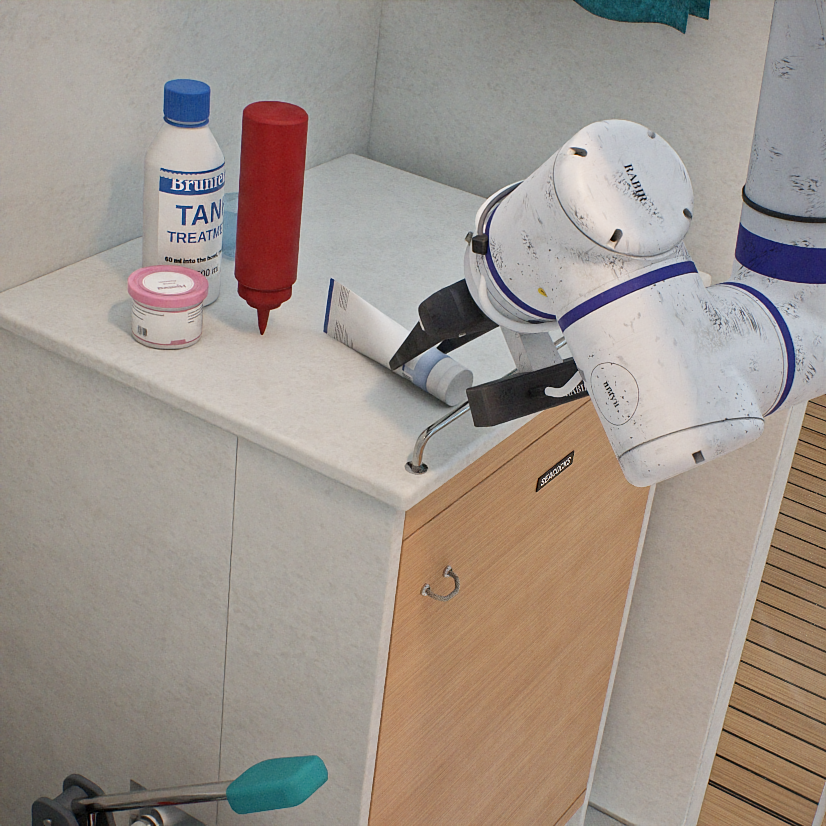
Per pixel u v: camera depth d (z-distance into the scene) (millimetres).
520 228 1057
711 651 1860
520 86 1723
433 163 1826
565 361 1172
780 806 2103
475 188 1806
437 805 1529
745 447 1731
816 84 1007
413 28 1773
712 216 1651
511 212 1071
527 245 1054
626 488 1675
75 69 1403
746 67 1570
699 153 1633
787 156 1034
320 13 1688
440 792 1523
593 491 1588
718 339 1021
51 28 1360
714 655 1859
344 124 1806
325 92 1750
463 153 1797
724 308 1043
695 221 1664
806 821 2083
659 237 1011
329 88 1754
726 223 1645
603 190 1004
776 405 1074
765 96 1042
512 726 1636
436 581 1330
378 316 1351
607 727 1995
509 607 1502
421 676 1377
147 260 1411
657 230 1012
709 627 1849
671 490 1807
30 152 1392
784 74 1019
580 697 1805
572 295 1029
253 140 1285
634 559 1792
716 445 998
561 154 1017
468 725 1523
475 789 1608
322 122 1766
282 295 1361
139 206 1547
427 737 1442
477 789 1613
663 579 1860
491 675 1527
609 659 1850
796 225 1049
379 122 1848
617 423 1026
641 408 1009
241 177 1313
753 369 1035
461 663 1448
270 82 1656
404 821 1469
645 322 1007
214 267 1420
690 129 1629
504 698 1584
